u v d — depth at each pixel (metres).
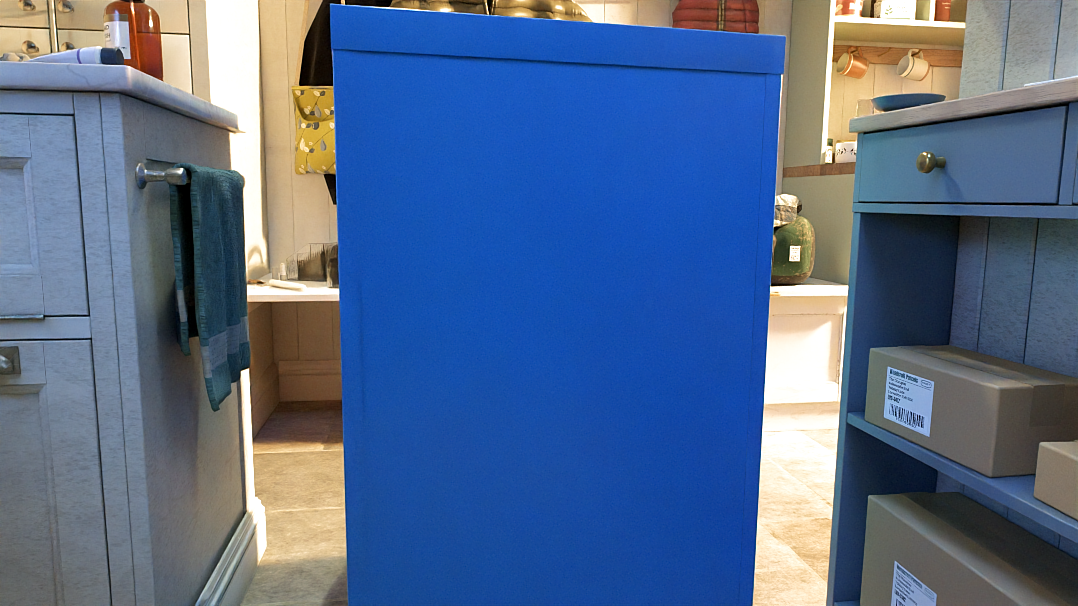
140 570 1.011
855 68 2.913
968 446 0.997
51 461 0.975
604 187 1.133
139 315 0.977
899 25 2.727
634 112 1.128
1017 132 0.887
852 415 1.247
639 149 1.138
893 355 1.142
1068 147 0.820
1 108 0.906
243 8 2.420
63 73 0.897
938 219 1.237
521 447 1.160
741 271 1.209
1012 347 1.138
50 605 1.008
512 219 1.106
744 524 1.277
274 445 2.338
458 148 1.072
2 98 0.905
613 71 1.112
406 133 1.052
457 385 1.121
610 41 1.101
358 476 1.103
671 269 1.179
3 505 0.980
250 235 2.480
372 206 1.055
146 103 1.011
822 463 2.229
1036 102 0.847
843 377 1.268
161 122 1.069
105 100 0.922
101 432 0.977
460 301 1.105
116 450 0.983
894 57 3.017
